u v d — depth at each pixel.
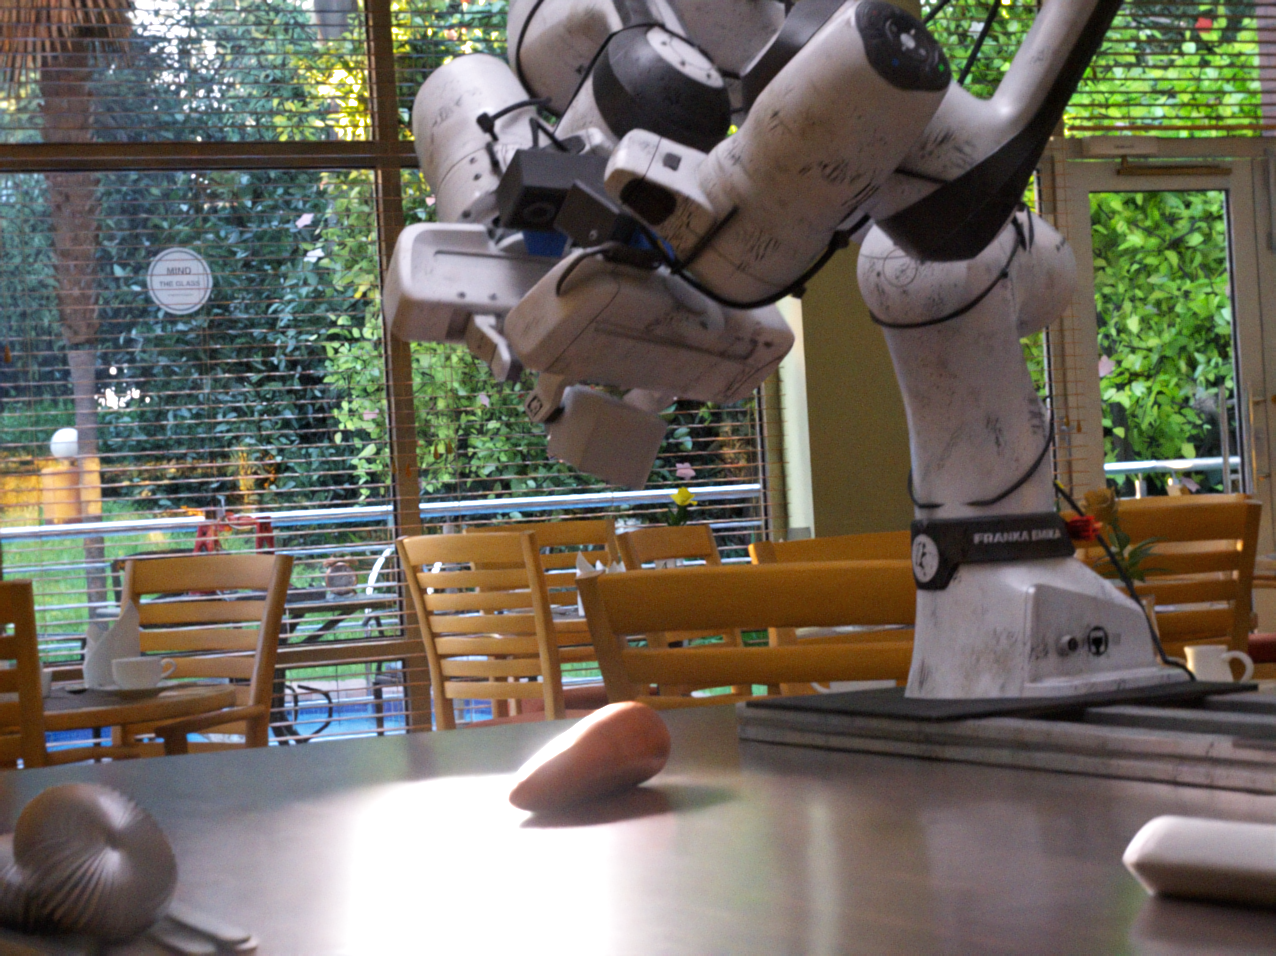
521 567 9.178
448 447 9.478
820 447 9.940
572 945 1.497
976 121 1.882
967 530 2.440
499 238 2.072
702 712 2.956
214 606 6.406
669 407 21.432
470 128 2.104
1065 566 2.465
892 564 3.391
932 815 1.967
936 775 2.221
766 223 1.813
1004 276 2.411
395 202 9.569
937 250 1.894
